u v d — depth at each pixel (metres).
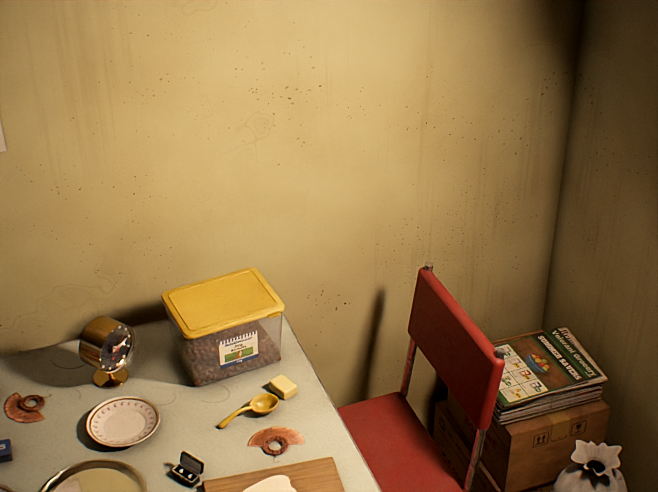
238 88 2.143
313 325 2.561
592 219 2.494
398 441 2.409
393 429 2.442
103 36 1.981
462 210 2.535
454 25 2.247
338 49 2.177
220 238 2.325
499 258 2.666
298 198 2.343
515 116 2.439
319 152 2.297
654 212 2.246
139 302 2.339
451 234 2.564
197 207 2.260
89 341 2.068
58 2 1.915
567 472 2.412
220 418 2.061
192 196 2.241
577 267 2.608
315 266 2.464
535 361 2.521
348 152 2.325
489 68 2.340
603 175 2.409
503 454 2.489
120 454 1.980
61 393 2.125
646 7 2.124
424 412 2.876
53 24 1.934
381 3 2.156
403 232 2.505
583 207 2.522
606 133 2.361
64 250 2.199
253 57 2.117
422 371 2.786
